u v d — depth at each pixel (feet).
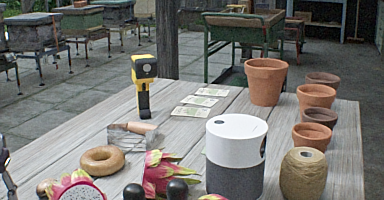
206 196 1.813
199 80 13.606
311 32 22.101
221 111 3.739
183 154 2.895
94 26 16.006
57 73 14.816
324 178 2.177
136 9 20.527
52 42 13.436
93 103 11.428
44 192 2.259
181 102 4.000
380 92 12.189
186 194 1.975
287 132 3.249
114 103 3.990
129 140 3.137
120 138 3.175
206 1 24.745
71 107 11.117
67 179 2.027
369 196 6.525
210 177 2.272
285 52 17.945
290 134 3.210
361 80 13.526
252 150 2.120
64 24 15.755
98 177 2.603
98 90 12.637
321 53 17.810
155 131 3.116
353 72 14.579
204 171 2.650
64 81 13.707
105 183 2.501
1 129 9.579
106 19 18.166
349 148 2.930
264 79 3.693
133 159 2.823
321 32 21.867
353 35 21.160
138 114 3.640
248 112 3.705
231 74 11.865
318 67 15.281
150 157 2.223
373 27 20.542
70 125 3.438
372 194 6.579
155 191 2.175
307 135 2.751
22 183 2.487
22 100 11.757
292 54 17.542
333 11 21.175
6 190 2.382
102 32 16.526
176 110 3.751
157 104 3.950
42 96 12.115
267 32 8.730
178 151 2.943
